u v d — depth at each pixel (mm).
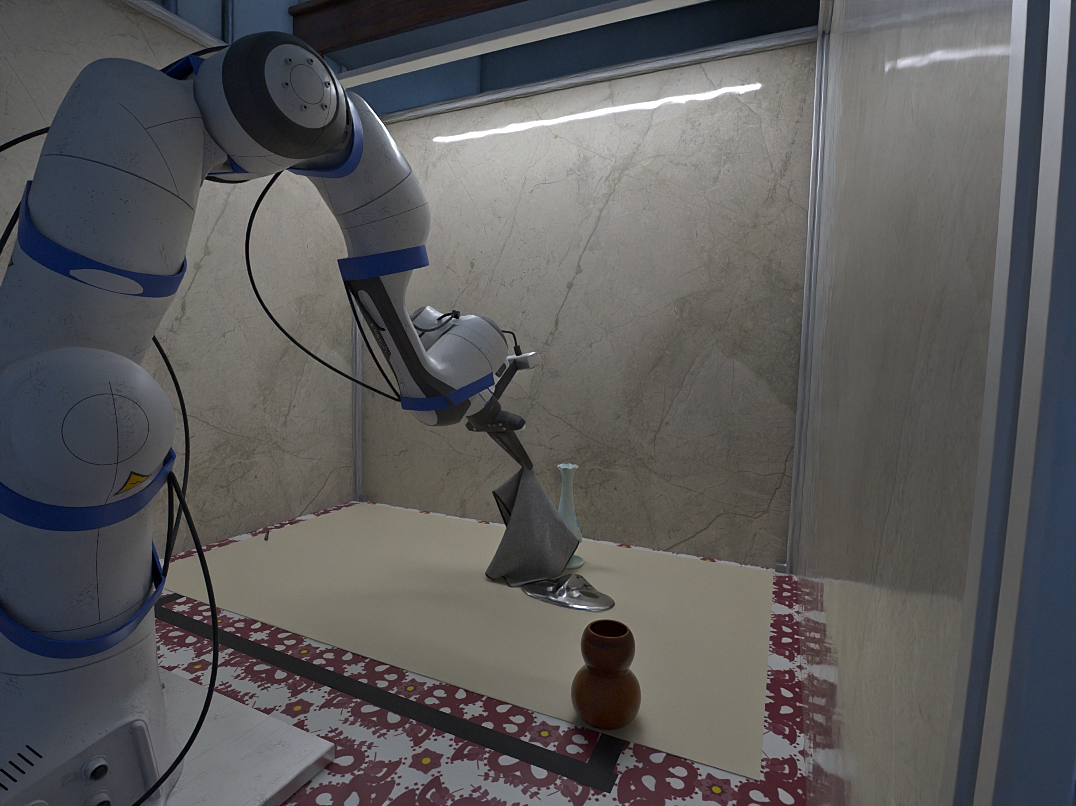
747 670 709
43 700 392
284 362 1275
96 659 413
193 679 654
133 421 363
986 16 137
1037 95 62
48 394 335
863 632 268
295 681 659
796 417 1029
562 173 1210
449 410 724
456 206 1330
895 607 203
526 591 933
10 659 390
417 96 2040
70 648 393
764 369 1062
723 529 1115
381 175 595
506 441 948
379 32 1504
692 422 1127
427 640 766
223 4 1418
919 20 218
